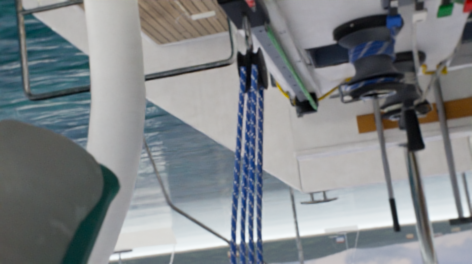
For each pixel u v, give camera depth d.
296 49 1.514
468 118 2.788
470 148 3.636
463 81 2.811
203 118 3.979
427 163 3.672
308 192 3.825
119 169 1.079
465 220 2.696
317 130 2.931
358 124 2.878
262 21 1.169
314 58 1.790
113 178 0.063
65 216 0.052
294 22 1.412
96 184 0.058
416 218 2.842
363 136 2.880
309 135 2.937
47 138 0.059
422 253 2.822
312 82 1.852
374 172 3.731
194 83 4.019
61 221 0.051
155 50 4.094
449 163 2.740
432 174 3.661
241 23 1.165
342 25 1.462
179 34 3.894
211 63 2.171
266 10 1.161
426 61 1.907
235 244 1.043
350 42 1.483
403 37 1.633
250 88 1.134
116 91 1.087
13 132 0.057
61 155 0.057
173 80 4.047
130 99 1.094
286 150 3.860
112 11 1.108
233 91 3.967
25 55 2.347
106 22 1.105
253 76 1.074
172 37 3.933
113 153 1.077
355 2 1.339
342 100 1.516
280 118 3.892
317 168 3.808
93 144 1.089
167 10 3.491
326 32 1.510
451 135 2.832
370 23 1.432
